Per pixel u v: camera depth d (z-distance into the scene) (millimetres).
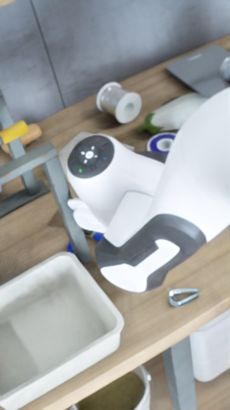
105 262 791
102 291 1033
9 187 1340
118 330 983
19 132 1020
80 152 804
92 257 1175
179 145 572
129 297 1104
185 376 1251
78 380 1034
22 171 949
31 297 1128
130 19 1352
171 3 1364
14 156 1205
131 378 1579
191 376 1266
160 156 810
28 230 1253
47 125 1434
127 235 775
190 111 1263
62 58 1354
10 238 1253
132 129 1358
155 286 799
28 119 1437
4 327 1128
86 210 1004
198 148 527
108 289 1125
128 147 1317
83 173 791
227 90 499
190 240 624
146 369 1562
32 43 1291
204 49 1455
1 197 1328
